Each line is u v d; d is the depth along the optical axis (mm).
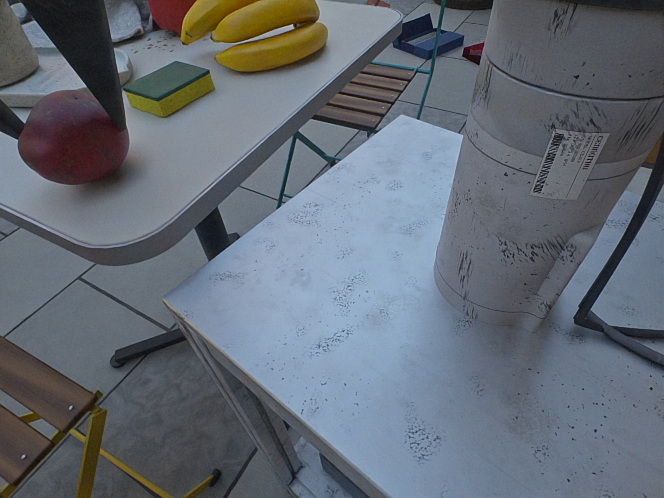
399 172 409
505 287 250
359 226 356
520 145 184
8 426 480
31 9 224
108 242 296
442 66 2197
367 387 254
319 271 322
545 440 229
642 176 1474
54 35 241
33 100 437
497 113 186
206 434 904
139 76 499
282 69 496
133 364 1032
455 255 264
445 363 263
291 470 705
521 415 239
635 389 247
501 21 166
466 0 2766
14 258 1312
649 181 244
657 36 137
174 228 314
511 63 169
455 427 235
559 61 153
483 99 194
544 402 243
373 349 272
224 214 1421
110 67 272
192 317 296
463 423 237
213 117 420
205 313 298
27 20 639
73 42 248
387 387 254
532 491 212
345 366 265
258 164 389
